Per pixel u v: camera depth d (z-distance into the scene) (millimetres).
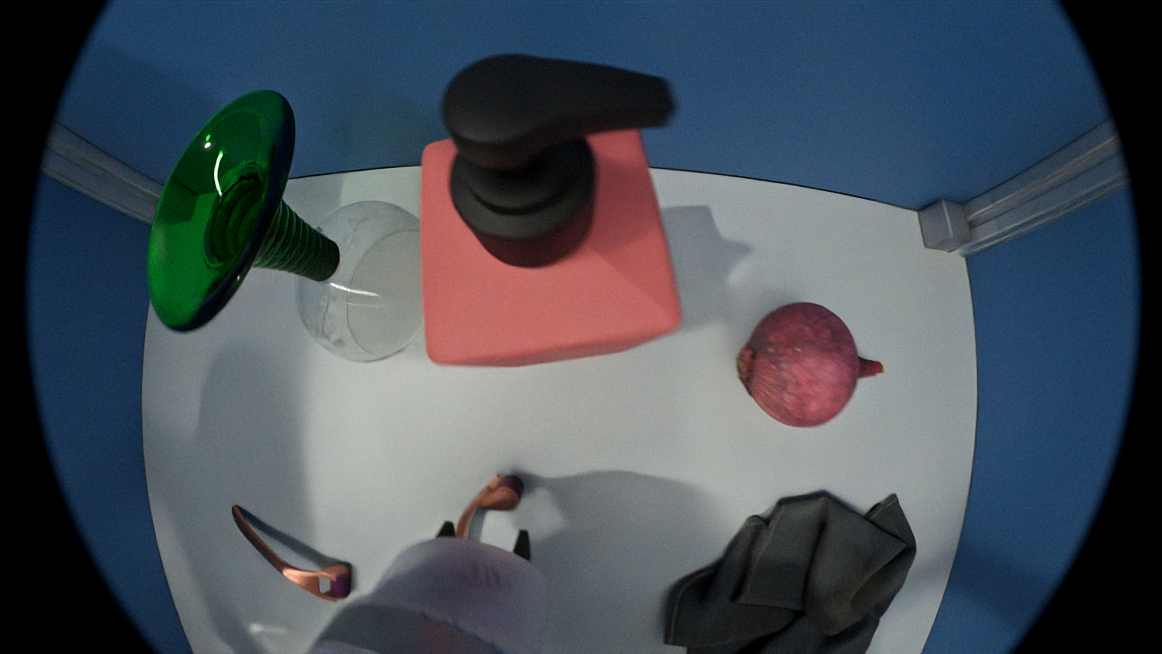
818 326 163
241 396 214
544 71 54
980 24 68
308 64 136
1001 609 92
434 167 111
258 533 189
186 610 150
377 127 201
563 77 54
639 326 102
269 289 232
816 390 154
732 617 175
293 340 224
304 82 148
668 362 224
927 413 212
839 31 110
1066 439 98
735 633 169
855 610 146
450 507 203
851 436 211
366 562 191
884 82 129
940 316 229
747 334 227
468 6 120
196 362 218
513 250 81
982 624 103
